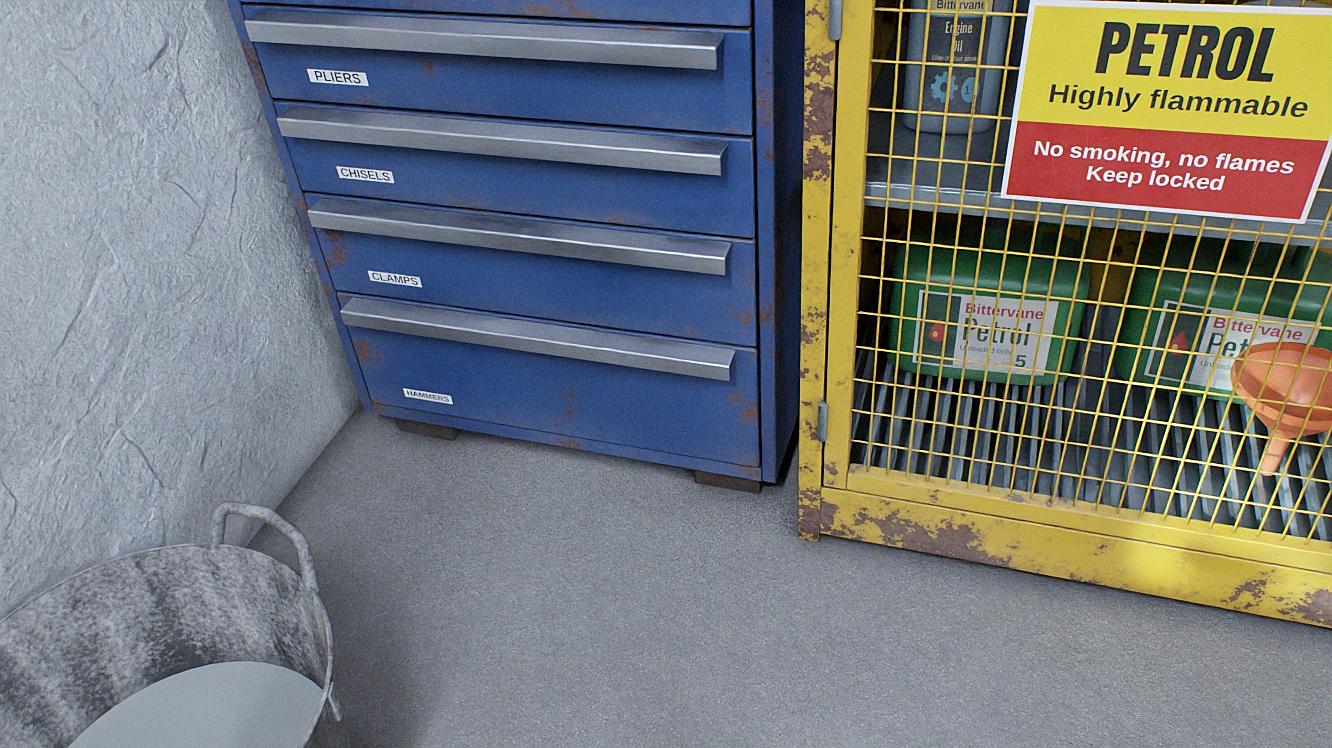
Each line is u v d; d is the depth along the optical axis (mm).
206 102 1331
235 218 1411
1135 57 930
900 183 1130
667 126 1156
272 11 1222
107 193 1204
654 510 1523
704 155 1126
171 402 1346
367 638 1384
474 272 1384
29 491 1160
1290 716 1202
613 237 1256
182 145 1302
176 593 1170
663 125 1157
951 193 1117
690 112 1137
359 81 1247
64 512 1209
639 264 1246
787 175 1232
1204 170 973
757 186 1174
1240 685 1237
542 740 1248
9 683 1090
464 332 1411
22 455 1145
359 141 1261
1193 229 1060
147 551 1137
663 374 1393
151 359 1303
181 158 1304
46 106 1113
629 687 1295
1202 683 1242
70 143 1147
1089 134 985
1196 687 1239
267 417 1534
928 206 1135
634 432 1481
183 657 1214
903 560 1417
